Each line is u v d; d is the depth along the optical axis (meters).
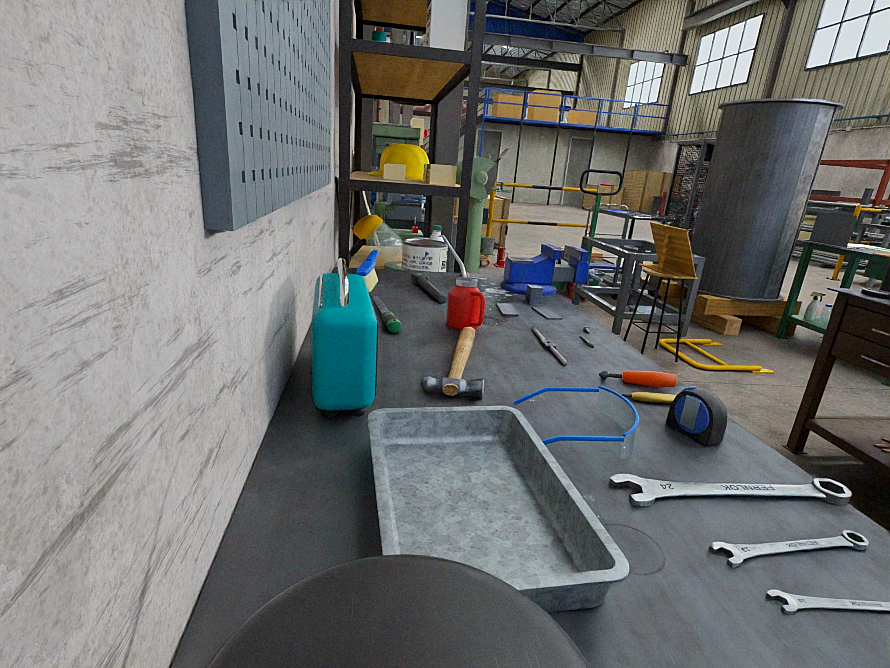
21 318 0.195
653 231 3.485
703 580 0.463
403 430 0.641
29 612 0.205
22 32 0.192
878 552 0.519
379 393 0.782
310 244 1.060
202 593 0.409
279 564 0.443
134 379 0.288
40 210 0.204
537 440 0.591
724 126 4.155
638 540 0.507
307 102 0.801
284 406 0.719
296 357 0.906
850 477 2.219
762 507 0.576
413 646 0.085
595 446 0.677
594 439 0.627
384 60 1.719
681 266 3.300
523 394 0.818
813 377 2.296
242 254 0.515
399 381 0.831
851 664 0.393
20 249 0.193
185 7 0.349
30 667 0.207
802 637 0.413
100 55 0.245
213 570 0.432
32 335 0.201
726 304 4.240
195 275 0.381
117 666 0.280
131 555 0.291
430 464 0.600
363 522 0.502
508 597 0.096
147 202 0.298
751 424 2.642
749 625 0.419
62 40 0.216
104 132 0.250
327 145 1.141
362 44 1.511
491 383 0.851
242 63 0.415
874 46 11.524
